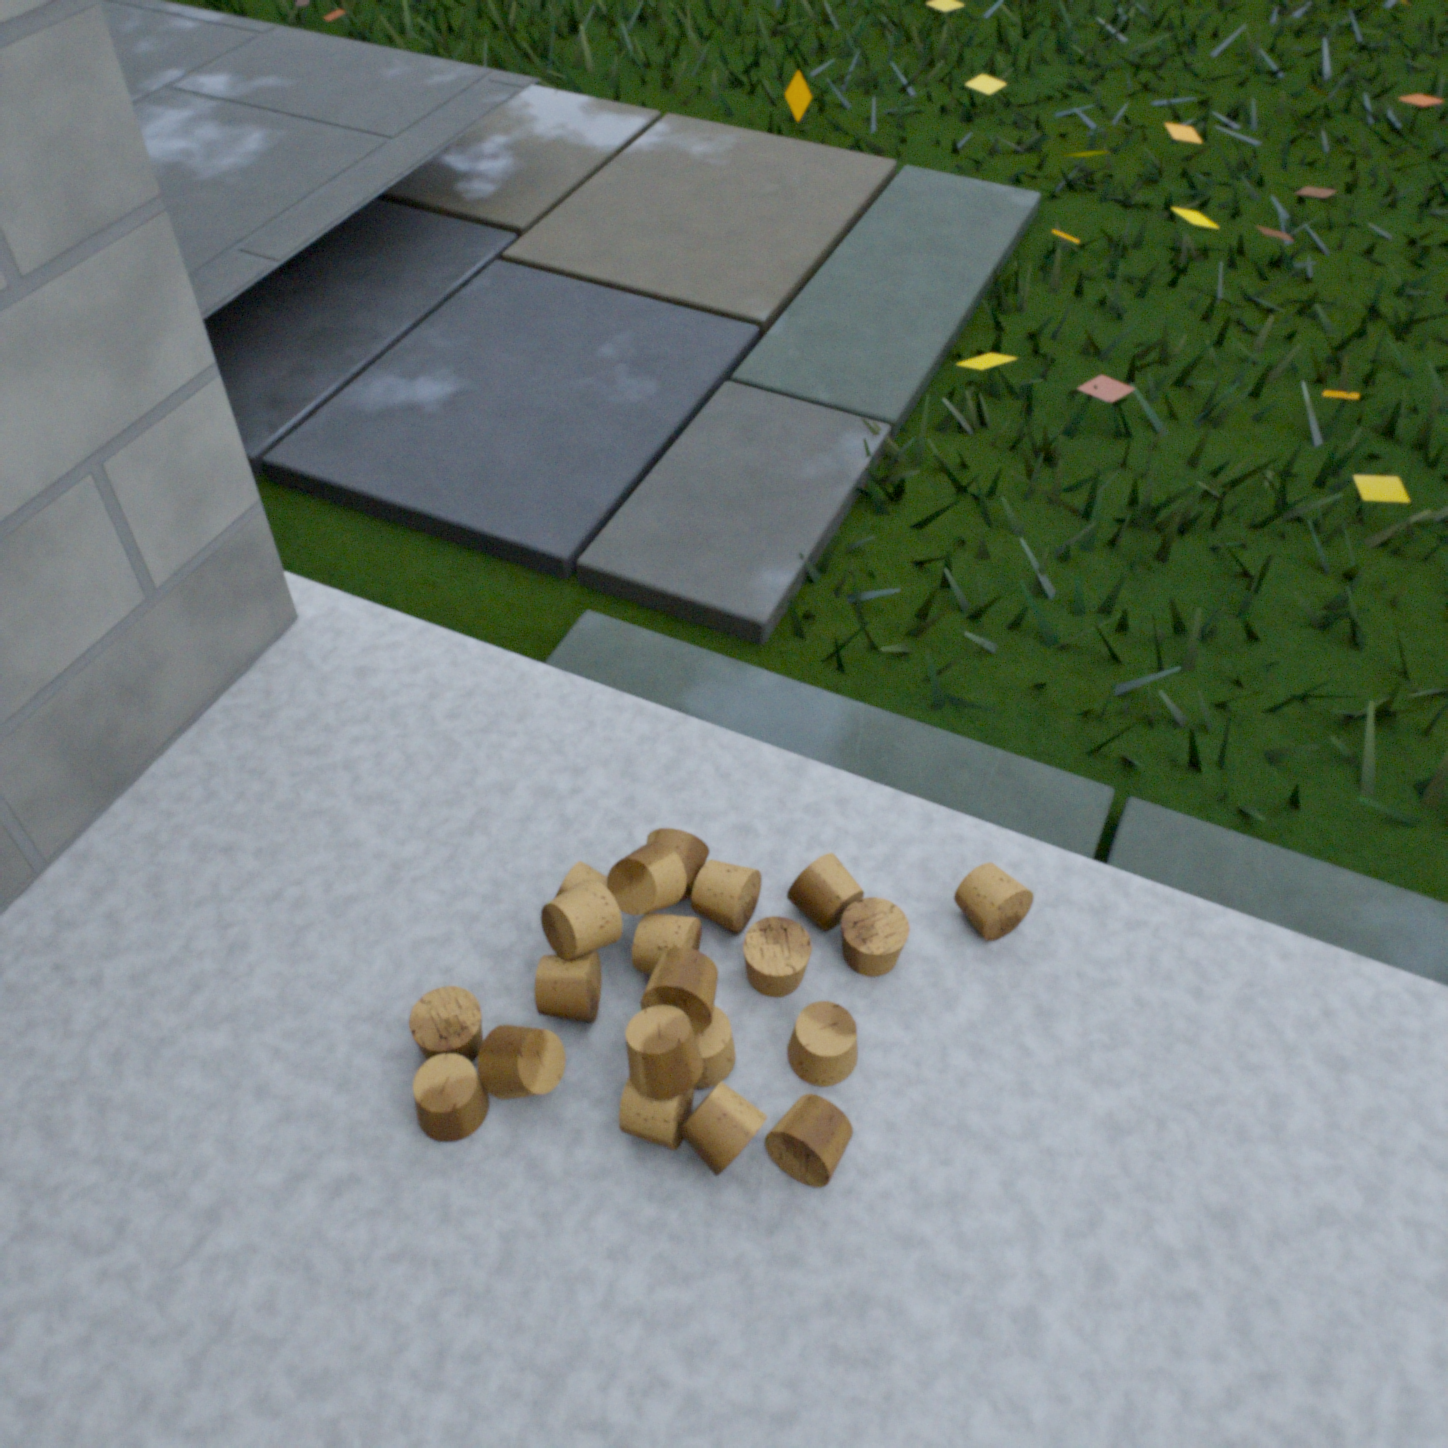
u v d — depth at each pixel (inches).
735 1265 31.57
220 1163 33.23
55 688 37.32
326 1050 35.42
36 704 36.86
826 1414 29.34
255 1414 29.26
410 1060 35.23
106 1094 34.50
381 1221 32.25
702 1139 31.86
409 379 66.41
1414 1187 33.01
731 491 60.15
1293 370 69.56
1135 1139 33.84
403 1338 30.38
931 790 47.90
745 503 59.55
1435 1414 29.42
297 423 64.29
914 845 40.33
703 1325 30.62
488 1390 29.63
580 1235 32.04
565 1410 29.36
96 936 37.86
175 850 40.01
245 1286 31.16
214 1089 34.62
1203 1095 34.69
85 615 37.47
